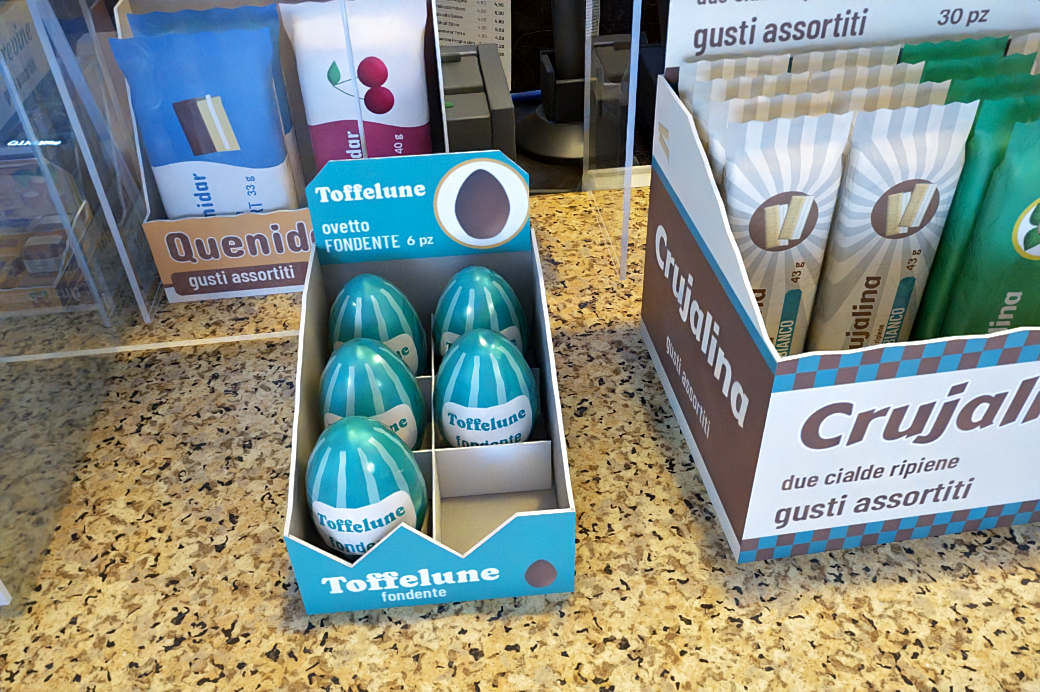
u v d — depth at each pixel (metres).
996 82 0.334
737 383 0.313
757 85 0.342
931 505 0.331
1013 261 0.327
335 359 0.338
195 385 0.428
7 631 0.322
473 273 0.375
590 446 0.388
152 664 0.310
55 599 0.332
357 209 0.380
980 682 0.296
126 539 0.354
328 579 0.312
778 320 0.354
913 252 0.343
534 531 0.305
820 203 0.323
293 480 0.311
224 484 0.376
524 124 0.853
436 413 0.355
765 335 0.284
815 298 0.368
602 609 0.322
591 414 0.404
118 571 0.342
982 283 0.334
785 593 0.325
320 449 0.303
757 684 0.297
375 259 0.396
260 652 0.312
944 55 0.367
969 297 0.341
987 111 0.319
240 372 0.435
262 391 0.423
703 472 0.367
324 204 0.377
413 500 0.314
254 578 0.337
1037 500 0.339
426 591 0.321
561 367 0.431
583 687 0.298
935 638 0.309
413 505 0.314
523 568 0.317
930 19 0.367
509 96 0.680
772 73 0.360
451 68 0.731
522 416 0.348
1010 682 0.296
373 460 0.300
